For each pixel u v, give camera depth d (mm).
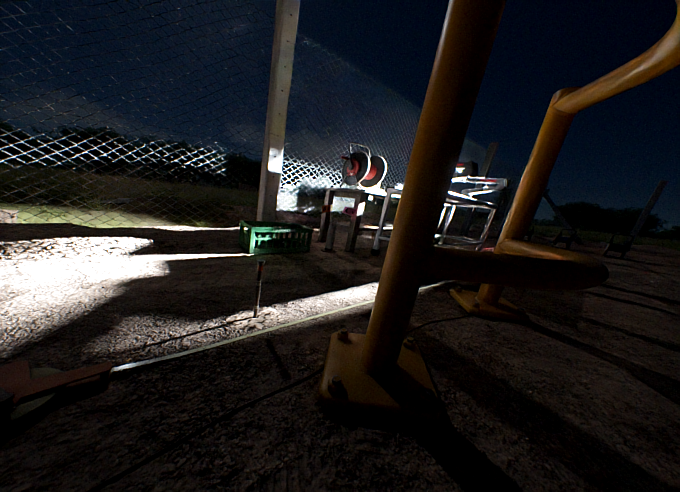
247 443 344
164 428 351
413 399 429
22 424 334
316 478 311
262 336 605
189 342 549
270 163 1762
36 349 474
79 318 590
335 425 388
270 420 383
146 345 522
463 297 1000
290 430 371
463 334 736
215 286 875
